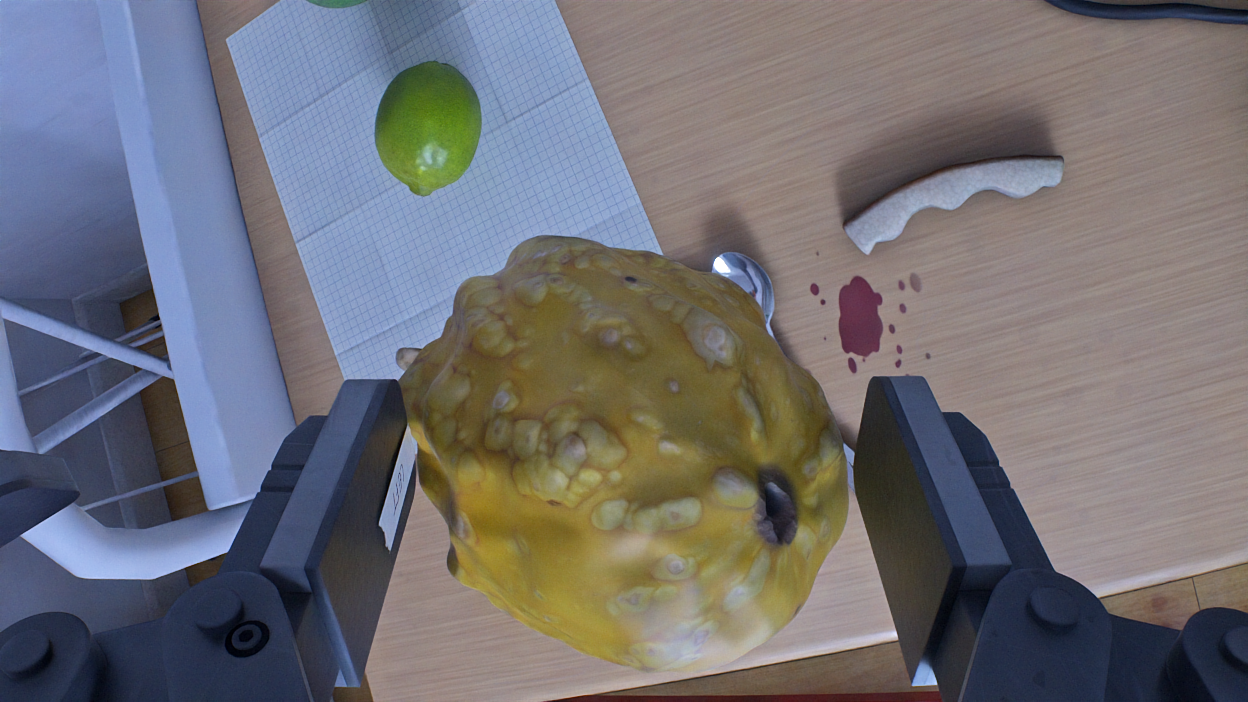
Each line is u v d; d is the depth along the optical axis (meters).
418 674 0.492
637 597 0.101
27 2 0.627
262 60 0.512
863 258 0.406
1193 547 0.364
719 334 0.108
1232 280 0.355
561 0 0.450
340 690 1.411
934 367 0.398
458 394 0.113
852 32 0.404
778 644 0.425
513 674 0.472
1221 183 0.355
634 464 0.101
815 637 0.419
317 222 0.502
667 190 0.435
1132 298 0.369
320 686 0.091
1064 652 0.076
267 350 0.508
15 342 1.325
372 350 0.493
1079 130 0.374
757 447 0.108
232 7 0.519
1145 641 0.082
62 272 1.298
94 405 0.700
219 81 0.523
